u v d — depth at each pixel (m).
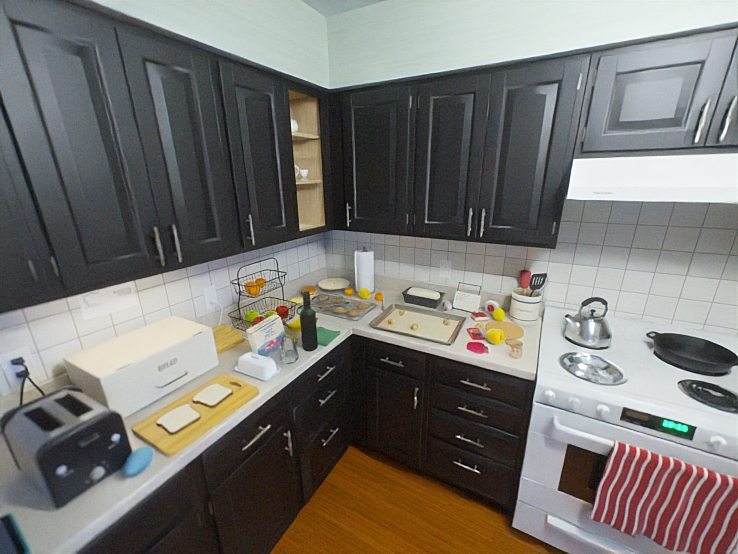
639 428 1.180
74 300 1.190
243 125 1.336
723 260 1.435
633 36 1.126
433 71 1.453
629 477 1.177
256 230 1.474
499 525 1.648
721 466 1.091
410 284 2.191
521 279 1.815
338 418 1.782
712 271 1.461
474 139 1.478
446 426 1.639
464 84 1.438
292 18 1.435
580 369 1.410
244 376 1.327
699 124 1.112
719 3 1.021
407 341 1.595
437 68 1.442
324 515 1.700
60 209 0.877
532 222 1.464
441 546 1.558
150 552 0.932
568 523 1.418
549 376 1.313
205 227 1.248
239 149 1.328
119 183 0.989
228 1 1.170
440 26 1.393
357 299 2.125
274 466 1.362
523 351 1.494
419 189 1.666
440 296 2.047
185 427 1.034
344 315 1.886
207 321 1.658
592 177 1.234
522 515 1.520
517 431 1.466
